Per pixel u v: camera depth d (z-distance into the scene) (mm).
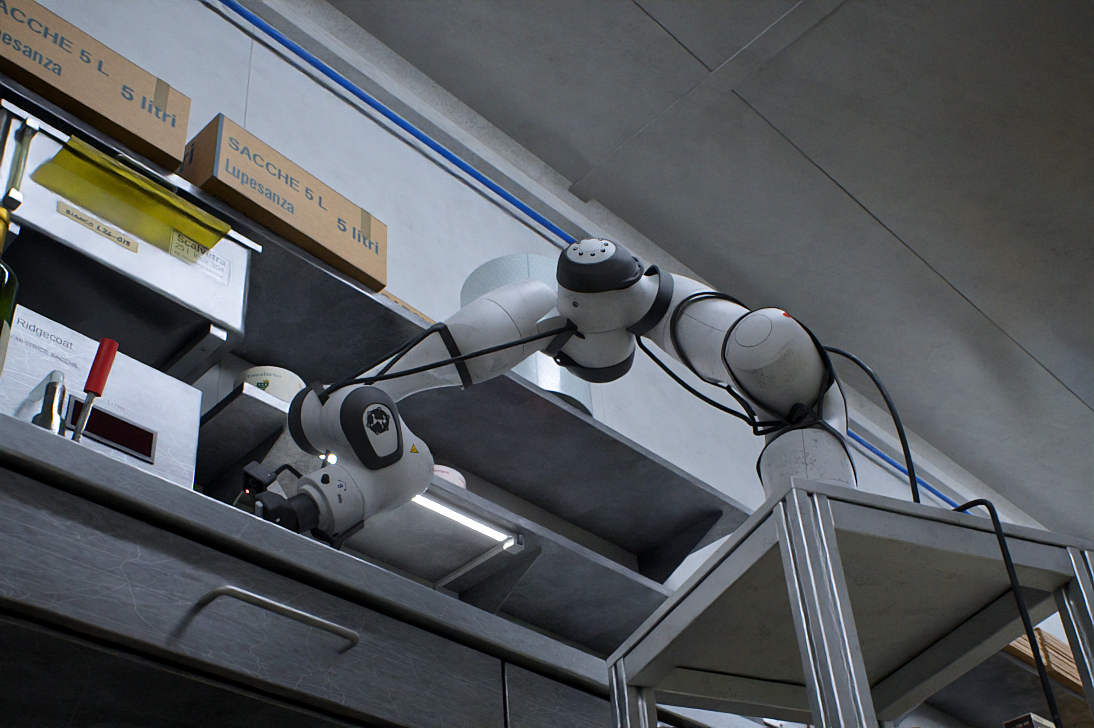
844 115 3563
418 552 2510
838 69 3435
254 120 2871
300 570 1319
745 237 3924
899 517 1313
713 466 3711
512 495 2944
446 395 2631
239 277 2130
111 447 1874
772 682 1629
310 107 3050
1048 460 5034
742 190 3766
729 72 3414
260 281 2330
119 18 2694
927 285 4155
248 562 1286
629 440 2828
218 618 1228
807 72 3436
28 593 1095
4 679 1180
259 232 2235
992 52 3423
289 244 2279
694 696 1569
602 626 2810
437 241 3189
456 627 1444
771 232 3913
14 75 1973
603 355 1857
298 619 1255
